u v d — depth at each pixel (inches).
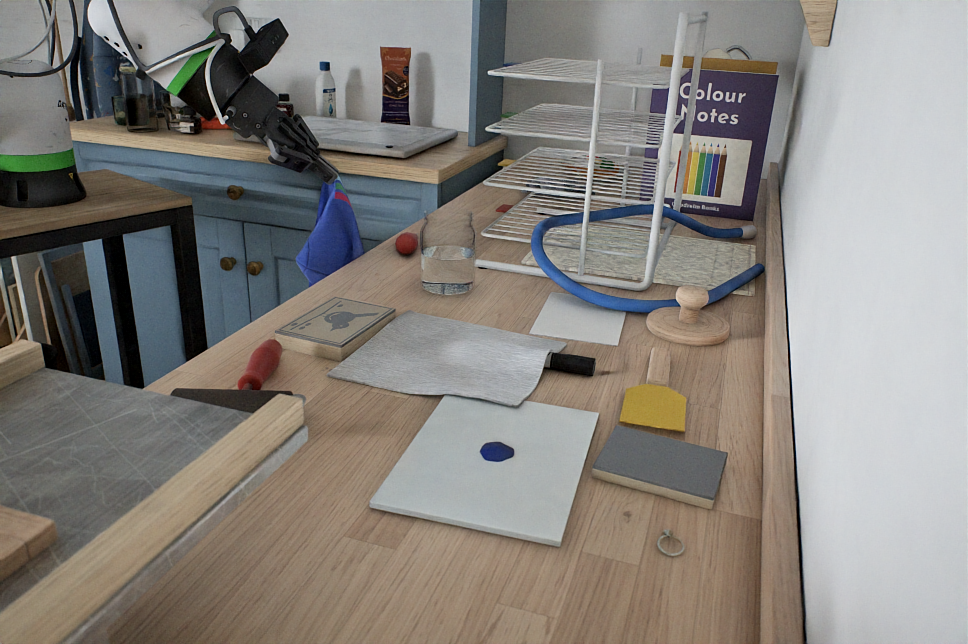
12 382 21.73
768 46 68.19
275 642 18.79
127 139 70.09
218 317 75.69
